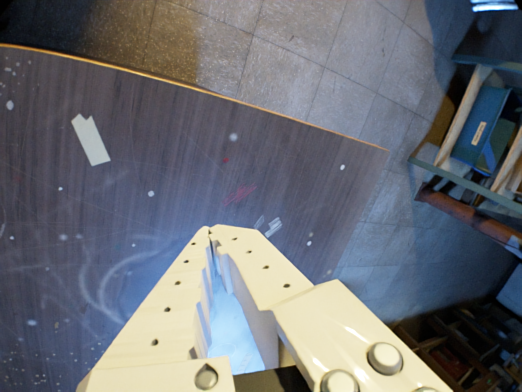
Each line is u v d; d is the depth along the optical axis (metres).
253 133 0.212
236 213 0.239
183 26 0.762
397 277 2.009
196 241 0.099
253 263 0.084
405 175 1.501
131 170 0.186
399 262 1.917
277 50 0.909
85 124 0.161
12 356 0.206
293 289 0.073
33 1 0.570
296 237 0.284
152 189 0.198
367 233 1.591
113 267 0.213
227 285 0.097
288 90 0.992
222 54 0.844
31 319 0.200
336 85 1.064
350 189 0.285
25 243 0.175
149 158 0.188
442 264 2.285
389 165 1.407
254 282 0.076
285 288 0.073
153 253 0.222
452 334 2.561
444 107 1.393
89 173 0.175
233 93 0.915
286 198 0.255
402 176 1.493
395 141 1.346
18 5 0.554
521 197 1.930
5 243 0.169
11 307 0.189
